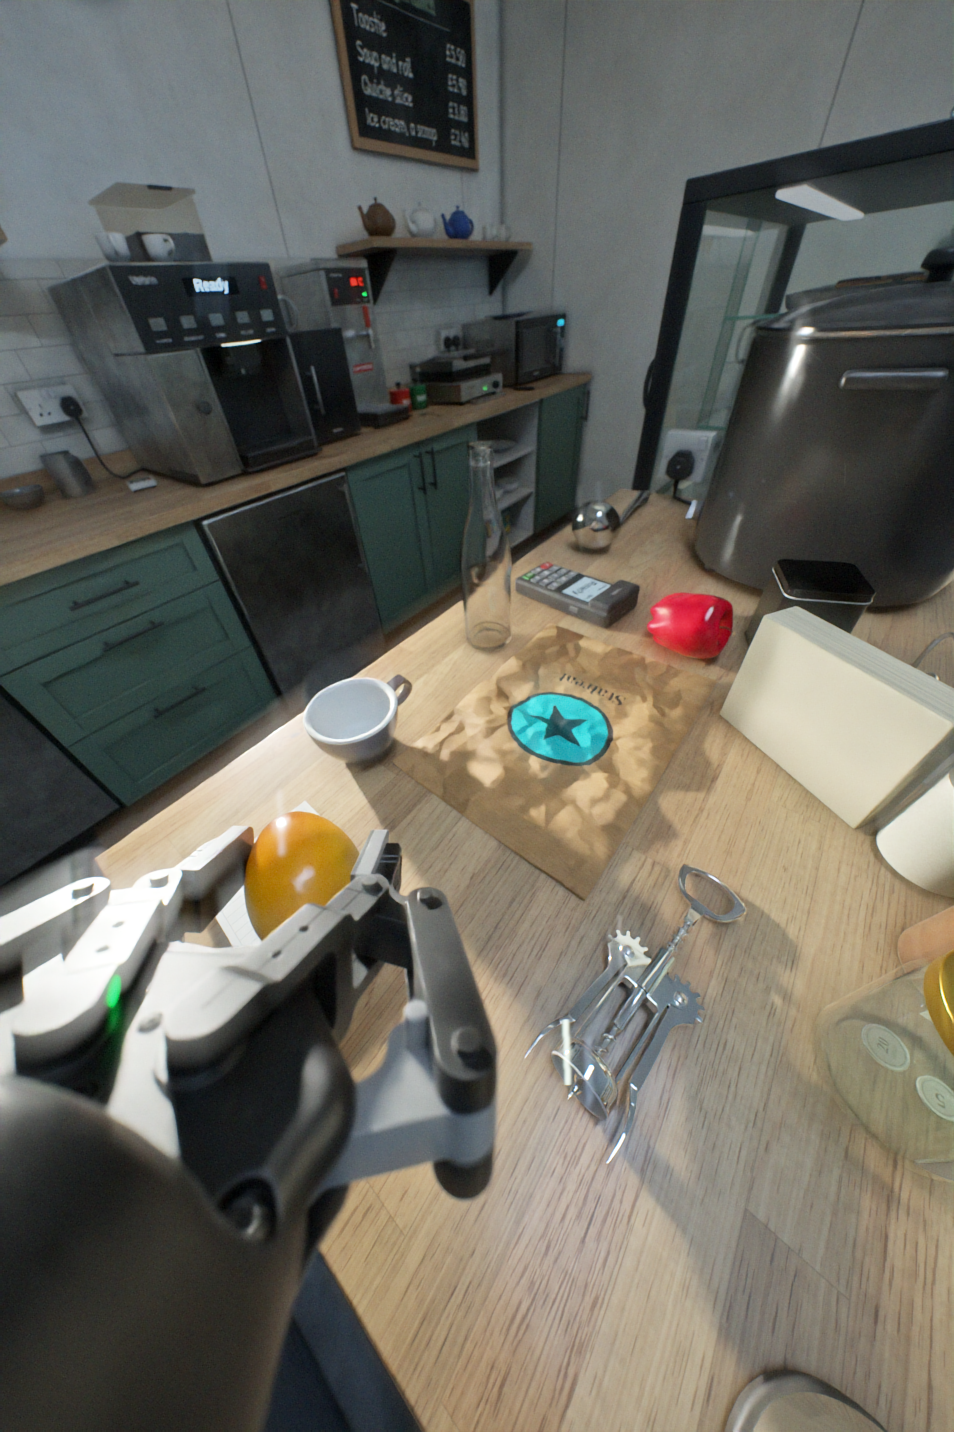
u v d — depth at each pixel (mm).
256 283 1225
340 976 109
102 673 1234
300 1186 62
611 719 465
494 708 480
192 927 142
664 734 436
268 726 1807
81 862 1398
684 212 727
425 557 2089
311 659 1756
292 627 1630
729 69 1703
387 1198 226
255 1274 51
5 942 104
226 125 1448
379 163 1851
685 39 1729
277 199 1627
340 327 1532
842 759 347
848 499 498
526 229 2397
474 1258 210
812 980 281
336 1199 70
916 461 453
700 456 873
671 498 942
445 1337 194
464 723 479
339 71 1629
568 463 2828
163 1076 73
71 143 1221
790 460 517
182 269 1095
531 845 364
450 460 1988
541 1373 186
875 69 1515
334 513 1588
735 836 358
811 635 352
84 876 1360
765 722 407
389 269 1910
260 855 161
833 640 345
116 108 1259
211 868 147
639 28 1785
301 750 471
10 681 1080
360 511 1700
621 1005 279
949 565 524
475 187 2243
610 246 2215
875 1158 223
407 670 562
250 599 1461
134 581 1172
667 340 832
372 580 1882
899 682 305
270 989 86
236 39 1393
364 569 1746
